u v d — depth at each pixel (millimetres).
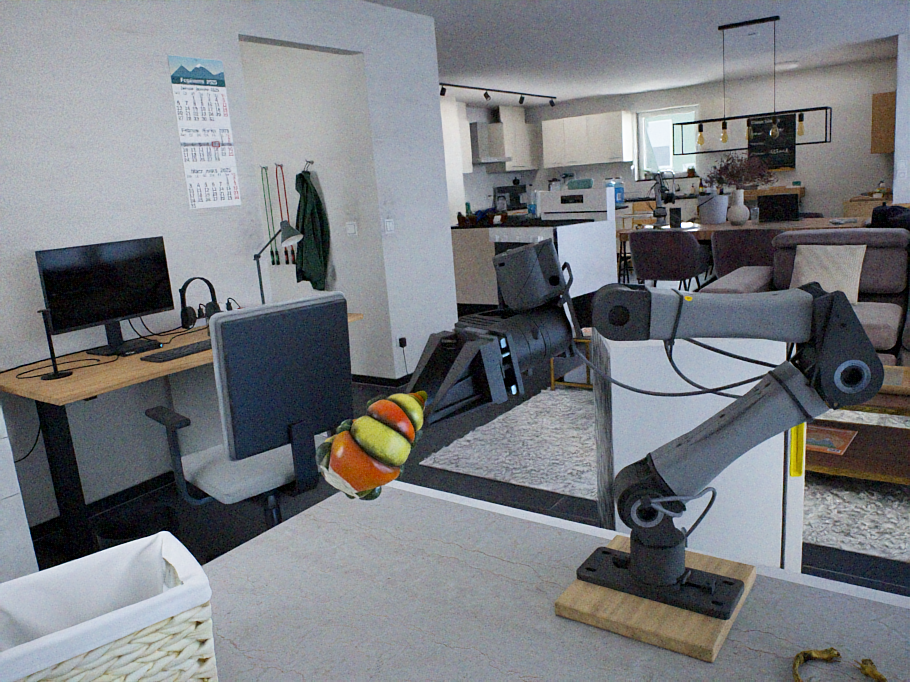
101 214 2963
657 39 6109
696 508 1703
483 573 947
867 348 724
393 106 4438
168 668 702
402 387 4618
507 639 803
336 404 2138
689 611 795
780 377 776
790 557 1707
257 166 4958
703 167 9784
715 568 877
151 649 686
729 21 5559
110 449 3054
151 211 3149
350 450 663
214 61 3360
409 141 4585
